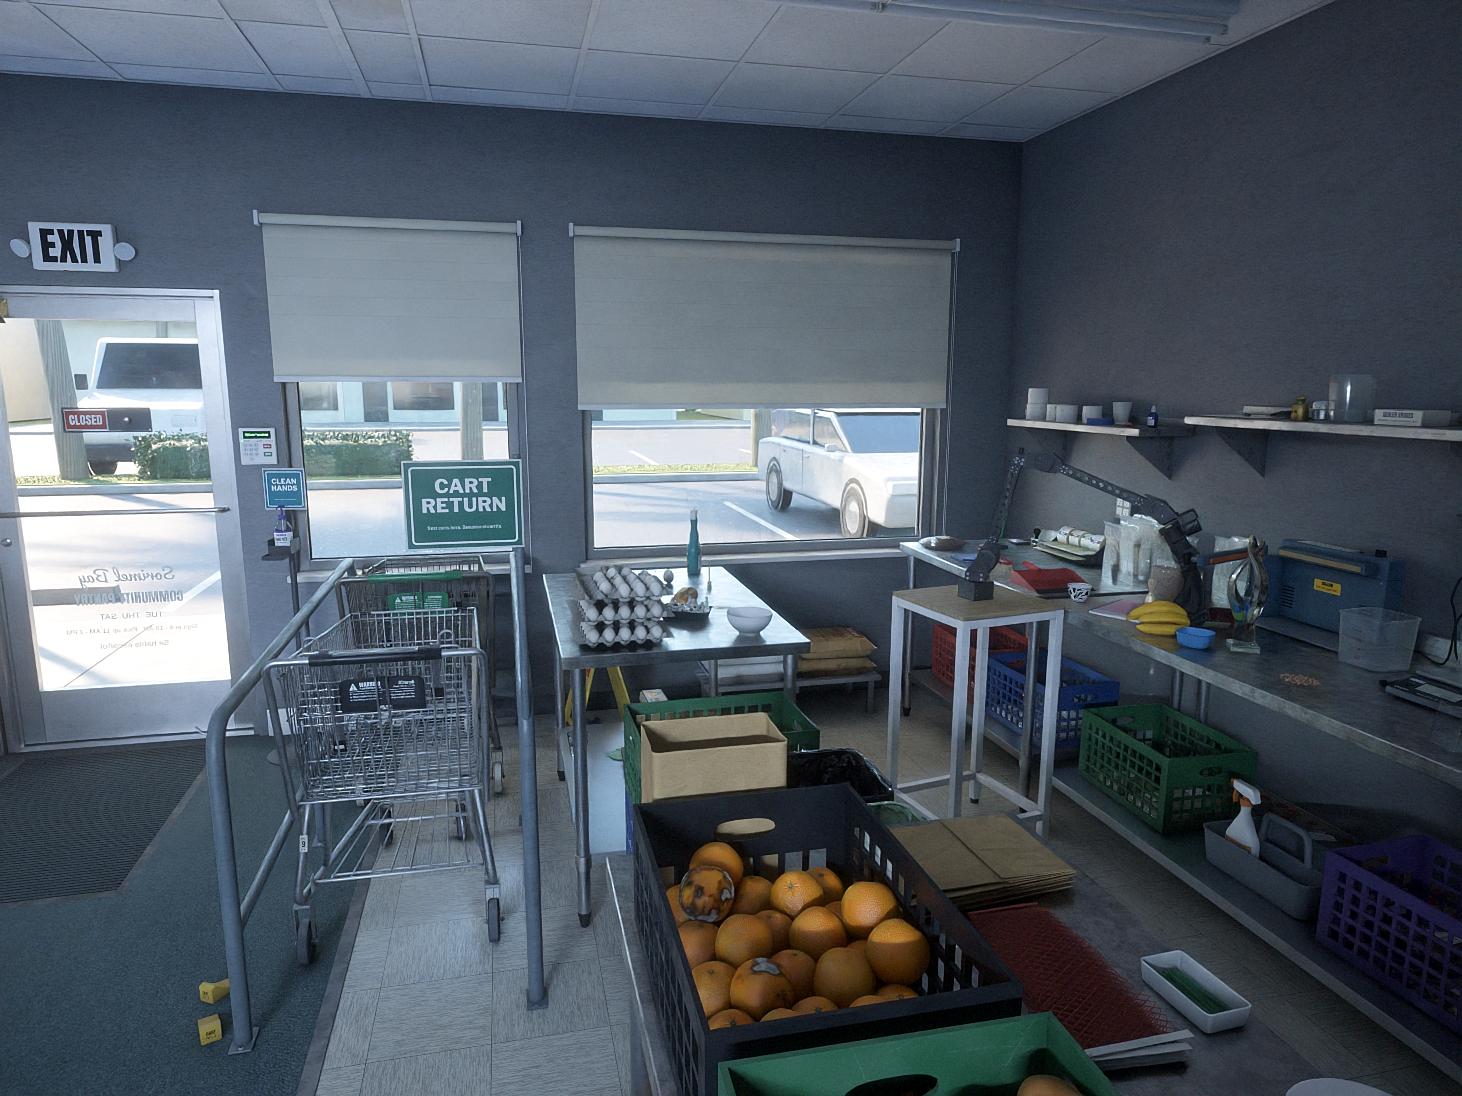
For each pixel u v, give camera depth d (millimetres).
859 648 4778
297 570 4456
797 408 4815
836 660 4778
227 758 4239
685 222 4547
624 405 4607
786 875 1317
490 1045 2417
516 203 4355
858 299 4800
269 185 4108
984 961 1017
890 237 4797
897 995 1102
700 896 1248
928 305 4893
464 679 2668
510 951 2814
